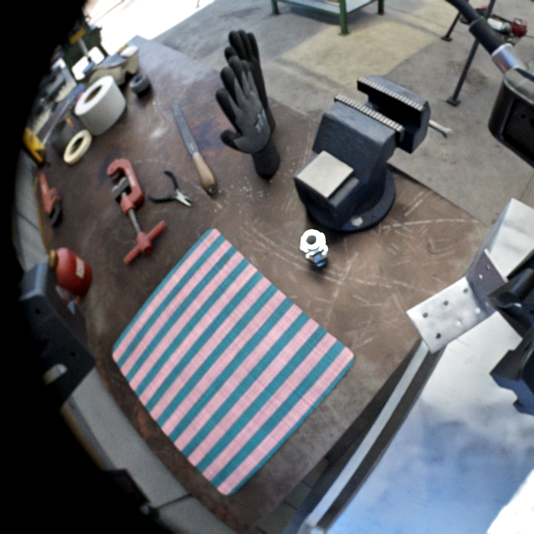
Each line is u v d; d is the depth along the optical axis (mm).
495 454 428
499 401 471
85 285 475
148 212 571
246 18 2491
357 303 507
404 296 513
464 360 504
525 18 2598
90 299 480
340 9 2060
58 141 611
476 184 1664
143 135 670
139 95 736
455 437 446
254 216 570
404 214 576
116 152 649
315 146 508
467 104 1929
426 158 1728
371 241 553
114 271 511
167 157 634
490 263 227
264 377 448
